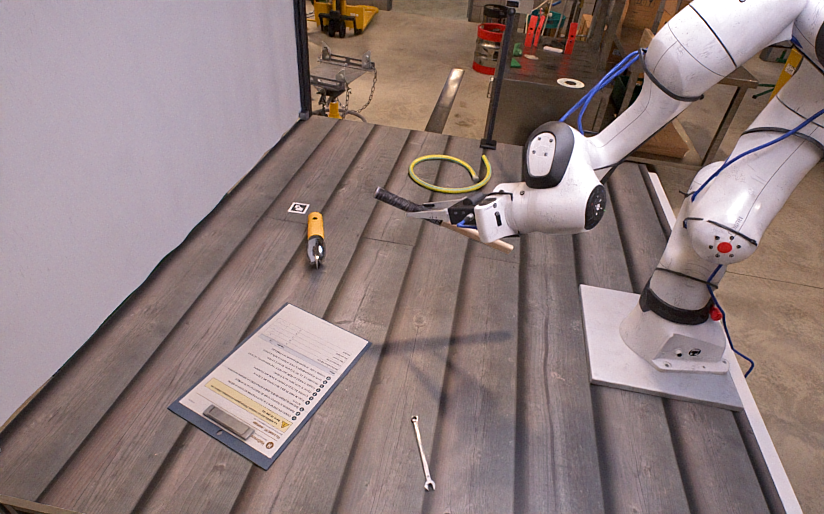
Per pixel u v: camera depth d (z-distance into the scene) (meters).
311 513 0.748
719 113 4.602
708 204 0.798
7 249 0.768
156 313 1.037
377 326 1.058
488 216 0.806
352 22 5.567
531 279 1.225
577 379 0.990
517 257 1.291
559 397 0.952
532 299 1.167
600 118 2.984
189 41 1.131
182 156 1.178
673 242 0.941
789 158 0.733
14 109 0.742
